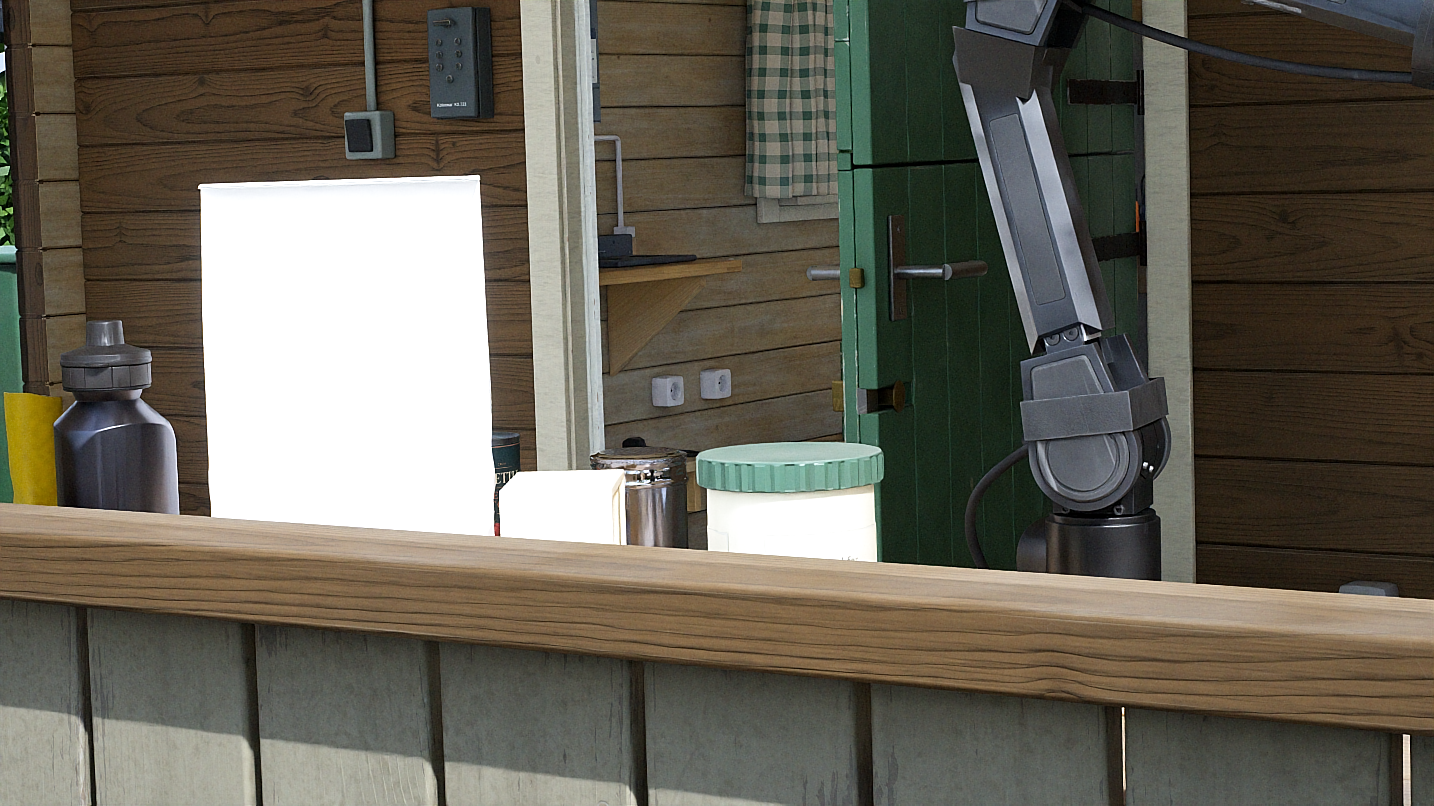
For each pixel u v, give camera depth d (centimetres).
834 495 148.2
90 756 159.7
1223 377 373.8
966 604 121.8
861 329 291.5
